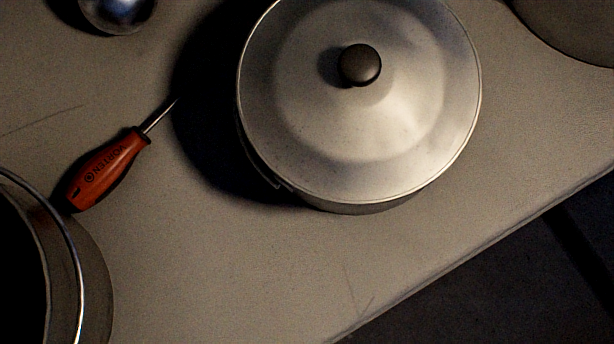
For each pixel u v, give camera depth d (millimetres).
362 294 516
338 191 440
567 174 524
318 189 442
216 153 540
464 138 443
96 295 484
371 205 479
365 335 1230
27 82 558
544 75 539
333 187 441
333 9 451
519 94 537
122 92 553
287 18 458
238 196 533
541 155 528
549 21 514
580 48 519
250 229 528
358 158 434
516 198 523
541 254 1241
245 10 560
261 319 516
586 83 536
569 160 526
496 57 543
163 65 555
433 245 519
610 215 1247
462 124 444
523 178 525
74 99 554
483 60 543
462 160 530
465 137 444
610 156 525
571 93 535
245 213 531
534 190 523
